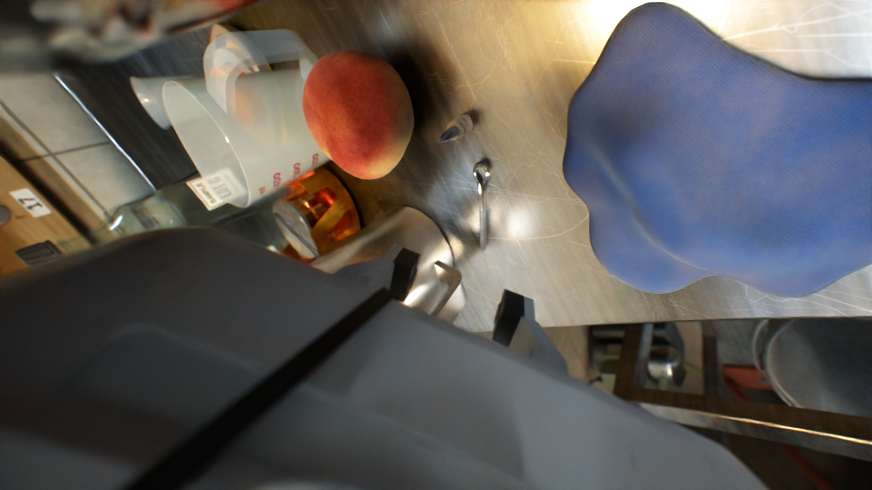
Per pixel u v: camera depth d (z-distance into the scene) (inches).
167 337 3.19
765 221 5.70
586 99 6.71
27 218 16.26
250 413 2.40
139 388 2.82
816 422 13.60
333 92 8.00
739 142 5.67
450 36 8.44
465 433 3.08
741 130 5.62
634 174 5.84
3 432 2.06
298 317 3.62
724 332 32.11
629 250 7.70
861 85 5.18
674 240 5.79
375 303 4.02
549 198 8.92
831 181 5.51
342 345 3.48
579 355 46.99
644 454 3.50
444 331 4.04
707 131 5.69
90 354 2.90
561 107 7.66
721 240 5.54
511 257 10.74
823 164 5.45
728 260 5.72
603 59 6.33
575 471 3.12
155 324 3.18
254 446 2.66
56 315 2.96
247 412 2.40
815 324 26.37
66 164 17.86
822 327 26.26
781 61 5.62
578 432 3.45
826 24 5.27
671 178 5.53
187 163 20.20
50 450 2.01
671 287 7.73
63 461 1.98
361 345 3.54
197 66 16.95
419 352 3.67
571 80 7.29
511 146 8.84
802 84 5.33
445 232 12.08
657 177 5.62
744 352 32.03
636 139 5.77
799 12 5.33
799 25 5.38
